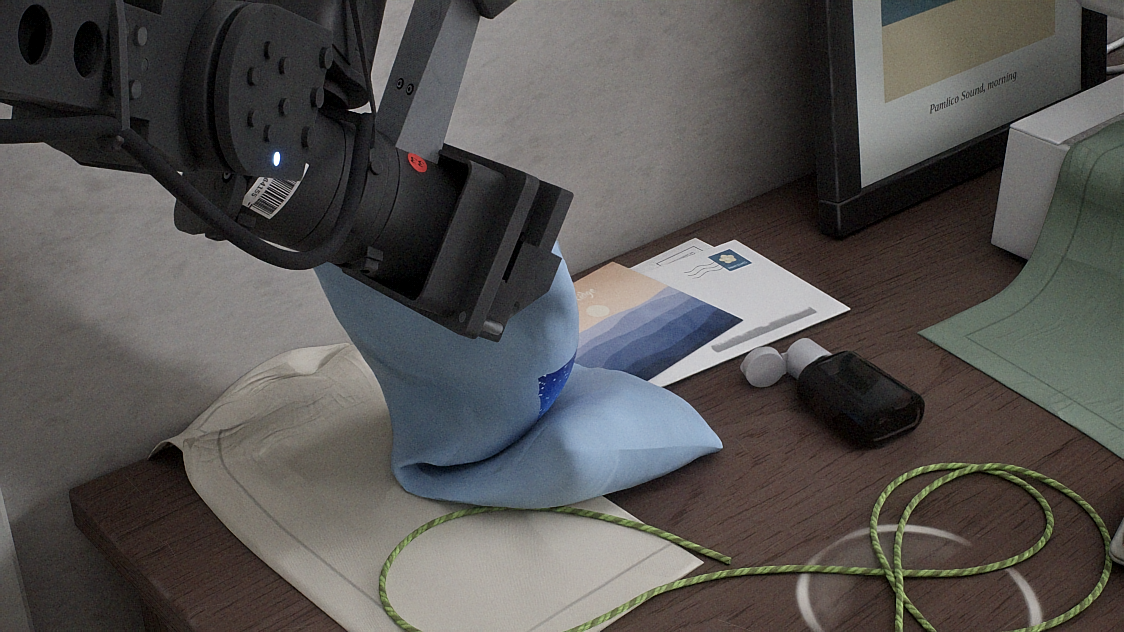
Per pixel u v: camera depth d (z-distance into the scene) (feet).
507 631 2.256
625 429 2.440
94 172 2.392
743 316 2.998
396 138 2.040
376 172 1.981
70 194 2.380
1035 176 3.082
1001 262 3.197
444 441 2.565
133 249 2.494
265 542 2.434
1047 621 2.269
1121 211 2.938
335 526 2.463
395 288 2.123
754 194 3.509
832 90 3.136
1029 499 2.531
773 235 3.296
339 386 2.769
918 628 2.273
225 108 1.606
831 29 3.089
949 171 3.448
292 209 1.931
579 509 2.482
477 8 2.018
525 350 2.393
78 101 1.422
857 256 3.219
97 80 1.449
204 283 2.612
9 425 2.475
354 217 1.838
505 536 2.442
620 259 3.208
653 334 2.935
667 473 2.547
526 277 2.178
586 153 3.094
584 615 2.284
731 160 3.405
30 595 2.637
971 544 2.434
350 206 1.840
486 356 2.399
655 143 3.218
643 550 2.412
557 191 2.053
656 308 3.015
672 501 2.526
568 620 2.275
